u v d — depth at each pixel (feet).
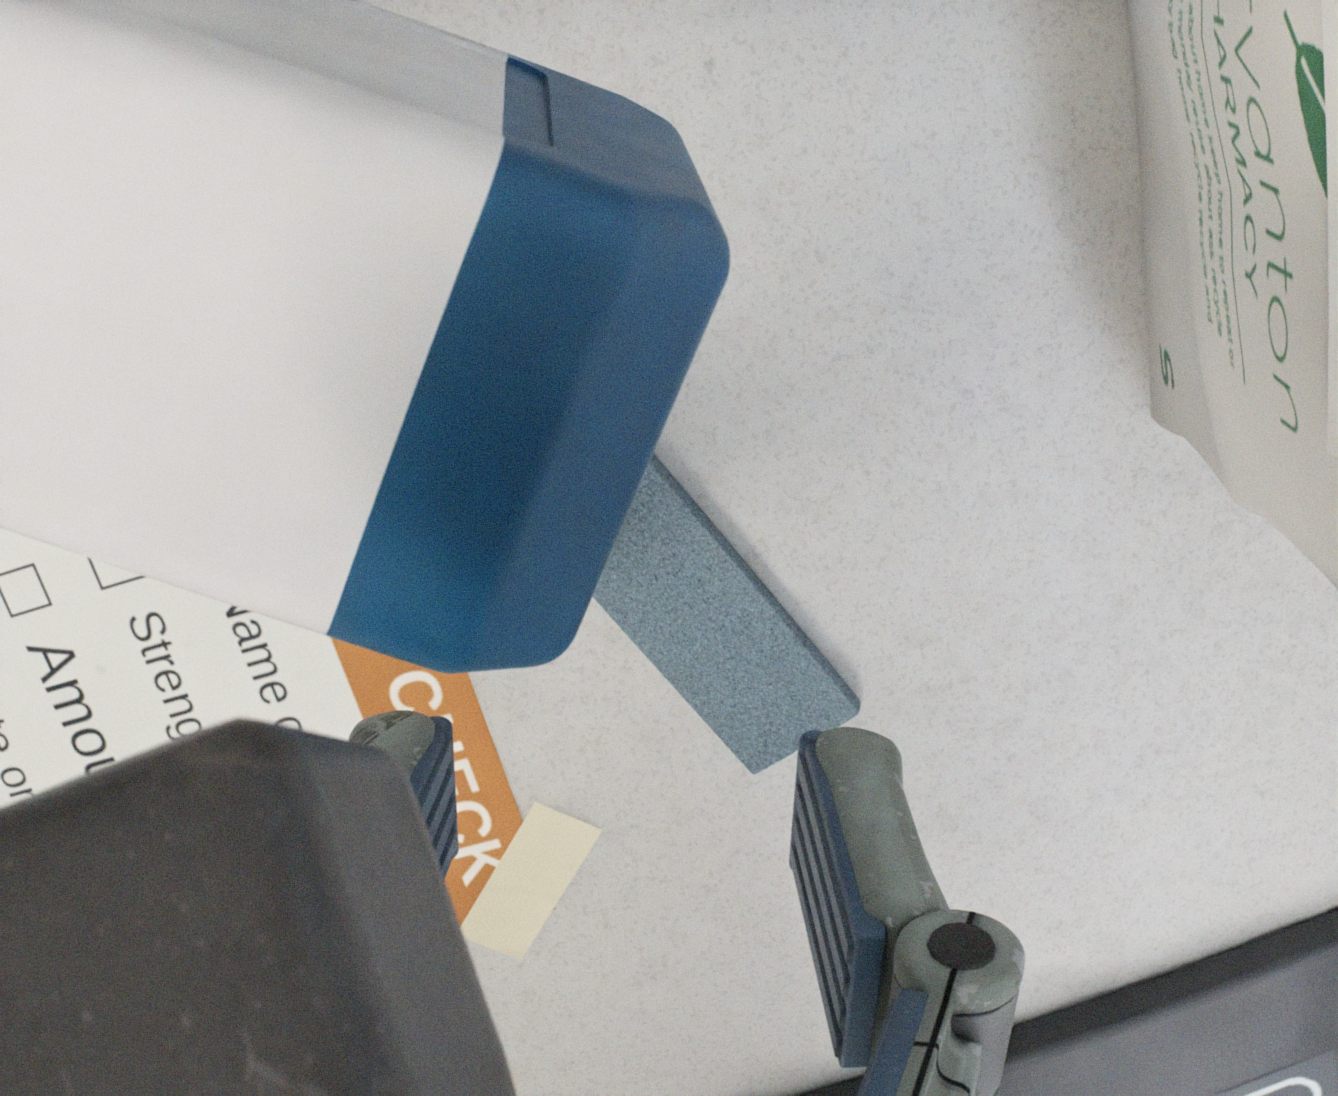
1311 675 1.056
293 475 0.417
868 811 0.699
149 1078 0.248
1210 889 1.121
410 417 0.414
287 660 0.984
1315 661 1.052
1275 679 1.055
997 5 0.864
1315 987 1.119
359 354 0.406
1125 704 1.051
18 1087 0.251
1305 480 0.742
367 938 0.262
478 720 1.011
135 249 0.390
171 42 0.378
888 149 0.893
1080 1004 1.145
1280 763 1.083
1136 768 1.072
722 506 0.971
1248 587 1.024
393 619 0.436
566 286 0.404
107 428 0.407
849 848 0.681
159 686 0.983
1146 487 0.990
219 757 0.256
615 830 1.055
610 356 0.417
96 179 0.382
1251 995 1.115
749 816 1.060
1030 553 1.001
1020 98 0.886
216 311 0.398
